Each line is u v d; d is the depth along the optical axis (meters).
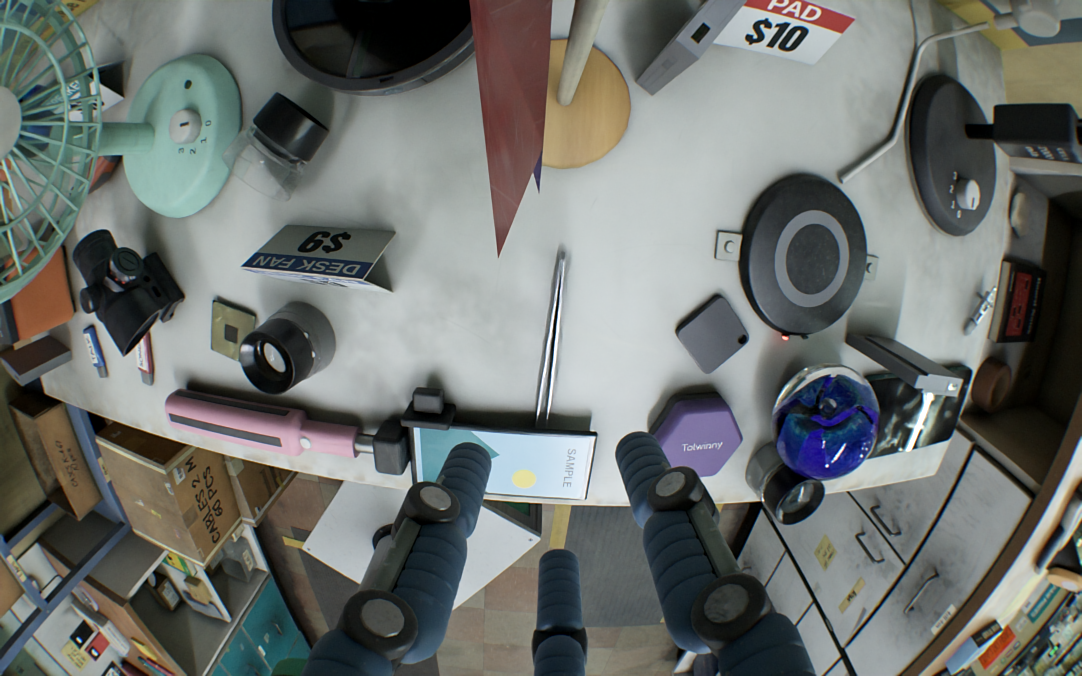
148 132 0.203
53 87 0.100
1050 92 0.127
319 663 0.054
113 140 0.175
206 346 0.278
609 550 1.375
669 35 0.193
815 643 0.693
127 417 0.315
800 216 0.207
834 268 0.213
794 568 0.900
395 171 0.231
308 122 0.194
